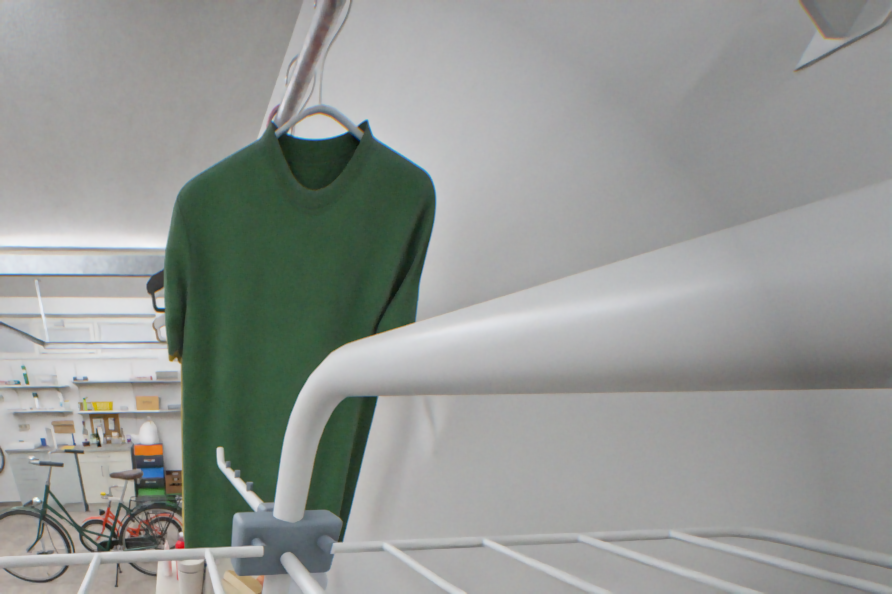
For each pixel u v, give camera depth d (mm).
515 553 169
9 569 2691
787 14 219
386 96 606
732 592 138
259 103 1250
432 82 503
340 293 392
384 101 612
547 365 54
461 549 484
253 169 336
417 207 358
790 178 220
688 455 268
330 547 183
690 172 261
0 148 1458
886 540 194
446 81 479
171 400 4186
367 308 405
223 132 1384
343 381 114
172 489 4400
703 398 259
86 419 4246
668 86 271
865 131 196
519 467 399
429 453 537
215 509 539
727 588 140
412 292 399
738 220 240
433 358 75
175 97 1221
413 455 573
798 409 220
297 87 362
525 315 56
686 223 264
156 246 2410
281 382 442
